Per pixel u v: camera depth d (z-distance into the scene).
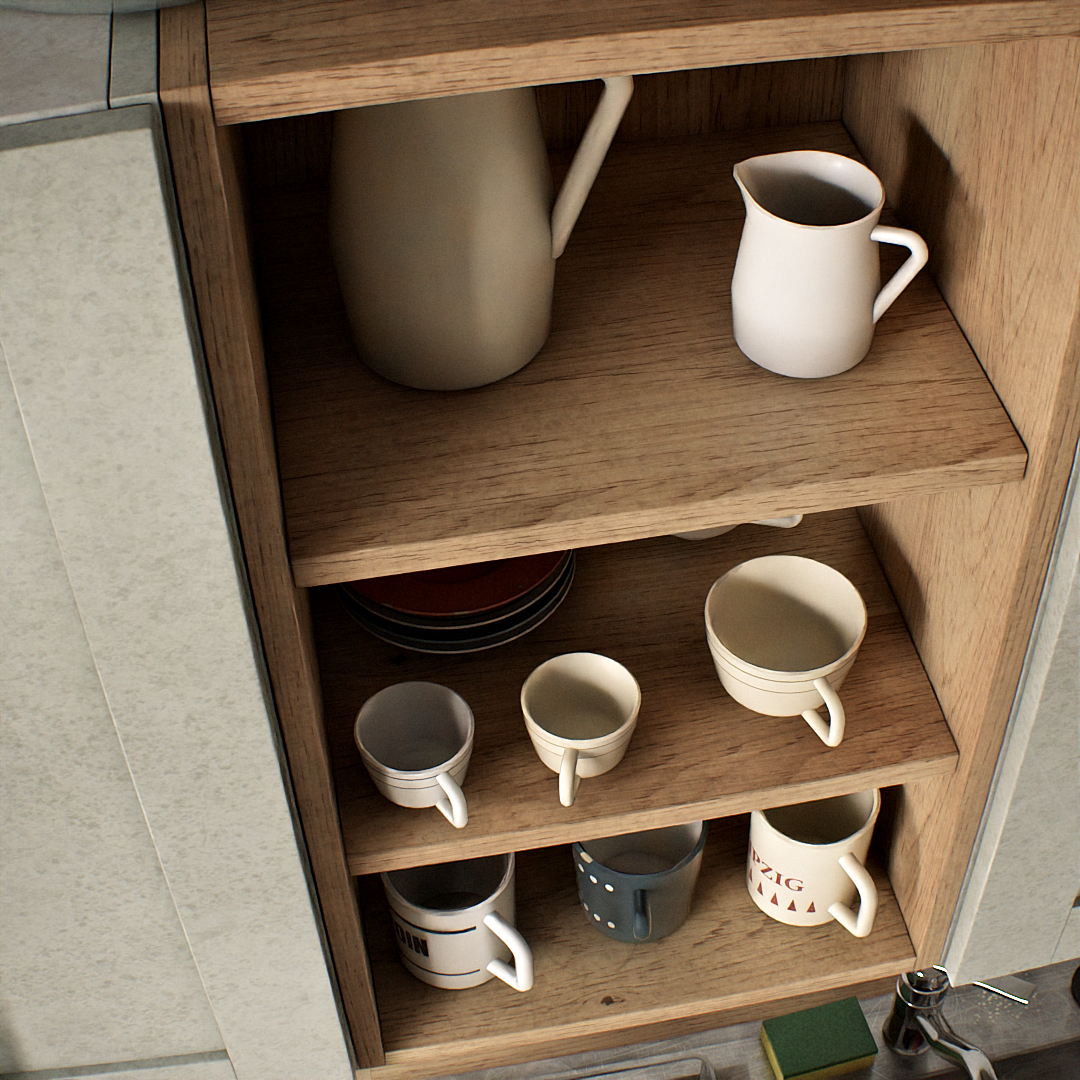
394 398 0.864
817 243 0.811
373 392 0.868
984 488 0.895
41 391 0.657
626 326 0.900
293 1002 0.979
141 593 0.739
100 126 0.593
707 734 1.001
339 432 0.847
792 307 0.835
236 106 0.614
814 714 0.983
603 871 1.070
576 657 0.981
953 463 0.822
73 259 0.620
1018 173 0.788
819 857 1.074
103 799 0.839
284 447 0.841
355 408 0.859
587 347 0.888
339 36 0.627
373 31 0.629
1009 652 0.909
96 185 0.601
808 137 1.023
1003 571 0.883
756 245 0.833
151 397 0.669
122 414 0.672
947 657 0.989
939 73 0.865
